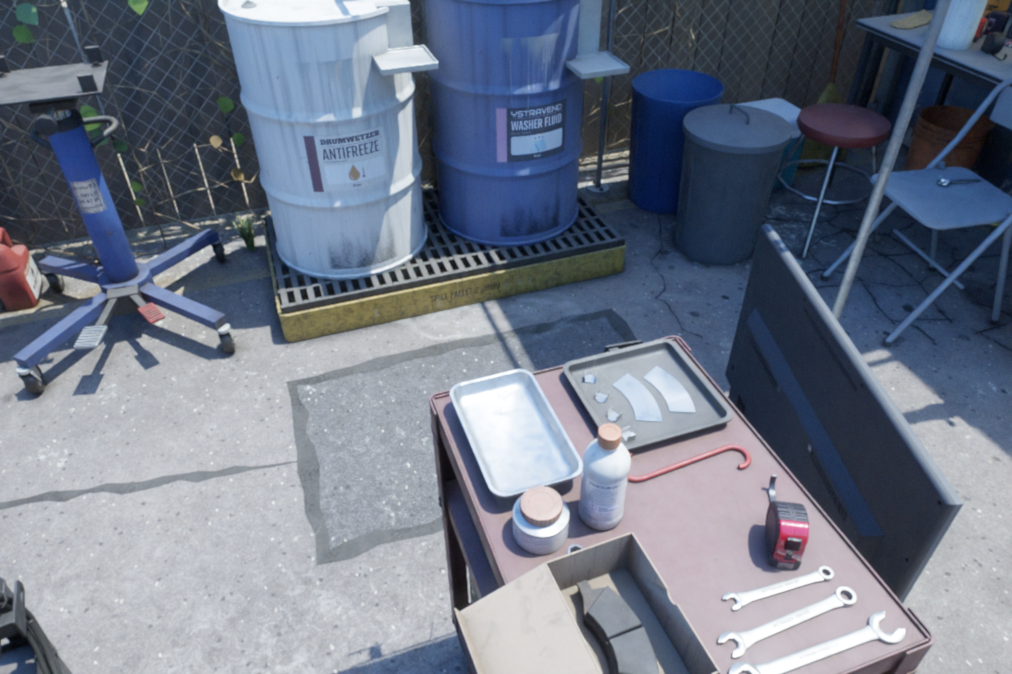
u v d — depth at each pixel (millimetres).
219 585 1837
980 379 2409
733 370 2259
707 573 951
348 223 2487
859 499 1545
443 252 2750
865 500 1531
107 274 2520
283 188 2445
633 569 934
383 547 1920
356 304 2568
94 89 2080
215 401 2350
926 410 2299
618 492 956
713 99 2947
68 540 1943
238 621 1761
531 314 2696
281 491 2066
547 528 952
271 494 2058
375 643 1716
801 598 922
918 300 2749
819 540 989
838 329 1638
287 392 2380
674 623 854
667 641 877
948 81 3308
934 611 1771
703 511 1027
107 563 1888
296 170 2371
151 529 1969
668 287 2824
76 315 2440
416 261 2705
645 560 891
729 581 941
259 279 2882
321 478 2102
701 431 1146
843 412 1603
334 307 2544
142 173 2830
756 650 870
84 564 1886
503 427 1136
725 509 1029
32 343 2338
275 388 2395
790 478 1072
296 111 2238
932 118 3285
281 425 2266
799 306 1788
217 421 2281
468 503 1073
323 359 2507
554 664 795
